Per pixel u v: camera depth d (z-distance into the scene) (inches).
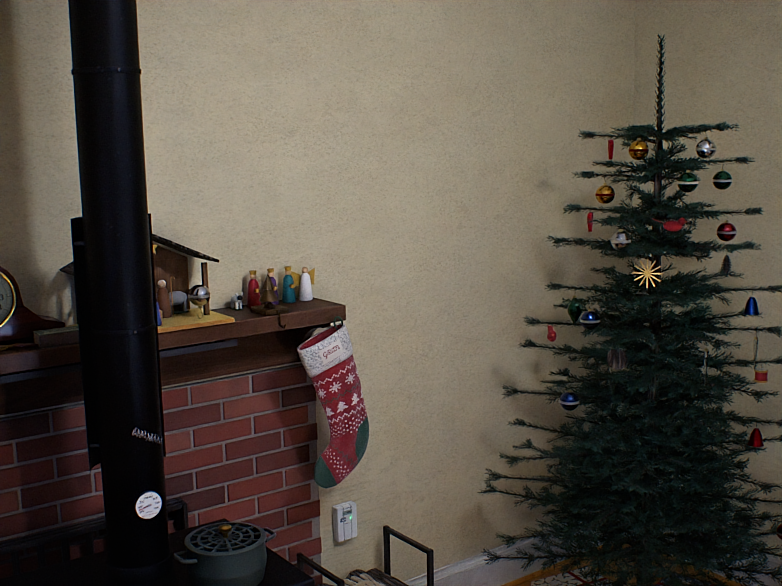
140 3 104.84
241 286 116.85
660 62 118.01
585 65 147.78
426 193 132.20
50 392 103.59
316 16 118.32
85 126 84.19
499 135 138.91
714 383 118.00
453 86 132.68
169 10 106.93
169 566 93.12
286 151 118.23
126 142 84.86
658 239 119.44
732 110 141.03
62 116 101.36
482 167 137.72
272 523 122.52
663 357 118.51
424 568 140.82
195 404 114.08
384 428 132.98
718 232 118.18
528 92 141.28
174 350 104.00
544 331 149.66
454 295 137.58
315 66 119.15
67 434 104.93
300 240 121.05
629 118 155.41
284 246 119.77
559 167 147.11
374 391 131.12
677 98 148.64
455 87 132.91
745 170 140.48
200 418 114.46
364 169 125.52
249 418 118.61
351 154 124.01
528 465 151.35
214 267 114.36
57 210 102.32
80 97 83.97
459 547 144.57
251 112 114.69
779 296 138.37
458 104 133.61
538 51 141.47
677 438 115.20
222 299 115.53
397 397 133.67
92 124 83.88
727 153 142.61
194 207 111.84
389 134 127.21
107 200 84.92
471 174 136.64
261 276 118.34
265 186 117.09
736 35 138.94
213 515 117.23
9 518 102.12
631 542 131.58
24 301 101.43
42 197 101.19
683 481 122.14
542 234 146.71
